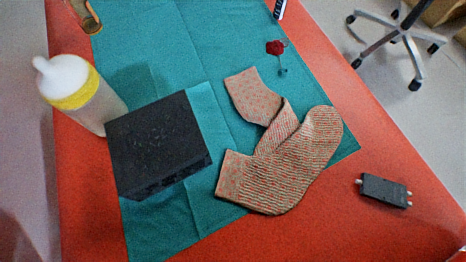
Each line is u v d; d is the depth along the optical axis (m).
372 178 0.314
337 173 0.327
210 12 0.461
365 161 0.335
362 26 1.267
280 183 0.312
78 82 0.250
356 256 0.283
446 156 0.954
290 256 0.283
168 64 0.404
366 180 0.313
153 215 0.299
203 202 0.307
